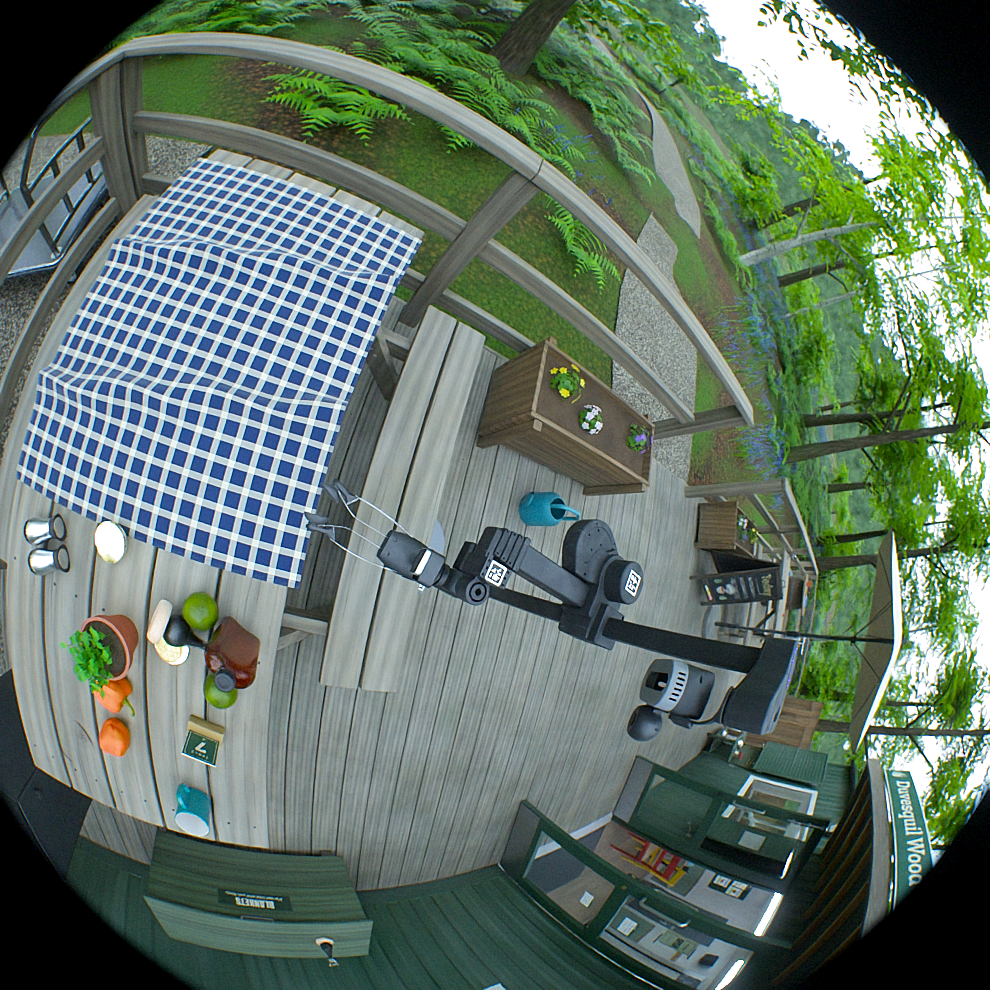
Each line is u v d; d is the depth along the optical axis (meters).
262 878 0.599
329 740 1.160
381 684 0.922
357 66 0.377
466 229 0.928
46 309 0.365
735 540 2.812
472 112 0.565
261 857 0.728
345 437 1.346
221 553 0.499
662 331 2.984
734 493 2.546
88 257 0.552
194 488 0.477
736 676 4.234
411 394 1.053
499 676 1.683
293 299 0.589
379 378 1.256
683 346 3.284
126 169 0.372
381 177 0.779
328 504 1.291
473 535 1.659
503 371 1.645
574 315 1.260
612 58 4.887
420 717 1.416
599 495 2.210
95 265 0.410
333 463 1.312
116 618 0.325
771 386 6.194
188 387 0.455
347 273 0.639
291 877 0.694
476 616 1.636
